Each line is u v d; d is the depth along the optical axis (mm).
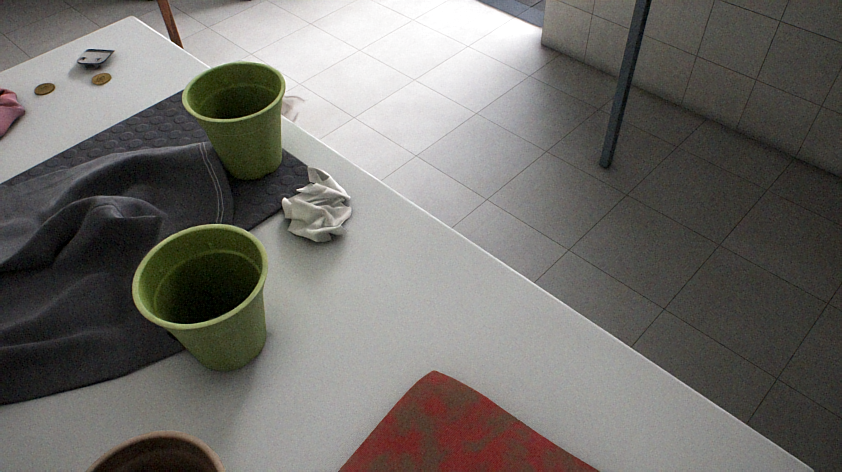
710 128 2208
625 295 1755
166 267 620
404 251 744
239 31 2706
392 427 587
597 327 669
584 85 2390
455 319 680
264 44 2635
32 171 847
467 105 2330
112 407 623
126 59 1025
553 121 2256
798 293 1743
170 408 621
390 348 659
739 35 2007
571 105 2313
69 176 827
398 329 674
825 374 1581
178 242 620
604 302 1741
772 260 1821
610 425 597
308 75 2481
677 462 573
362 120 2289
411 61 2525
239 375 643
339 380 636
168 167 812
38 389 634
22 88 980
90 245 713
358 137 2228
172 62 1015
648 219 1937
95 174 797
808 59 1904
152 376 645
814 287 1755
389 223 774
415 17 2742
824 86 1915
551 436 592
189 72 996
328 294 706
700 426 594
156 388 636
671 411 605
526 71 2459
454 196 2024
